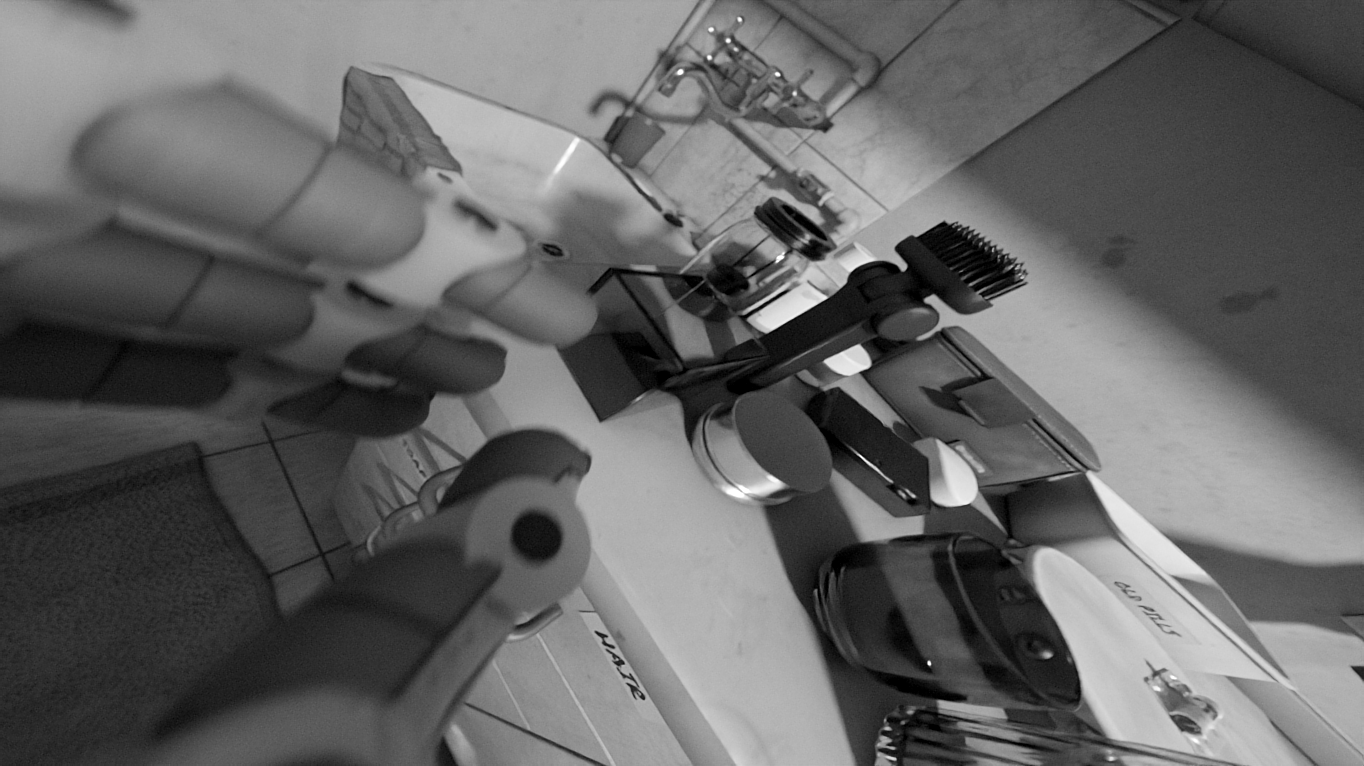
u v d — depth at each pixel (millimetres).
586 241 778
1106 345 479
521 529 63
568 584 64
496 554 58
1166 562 430
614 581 166
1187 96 402
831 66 574
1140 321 458
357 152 52
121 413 691
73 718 487
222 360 75
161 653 551
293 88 519
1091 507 383
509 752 389
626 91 750
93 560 571
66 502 591
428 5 501
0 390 59
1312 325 390
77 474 615
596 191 754
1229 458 442
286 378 82
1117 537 345
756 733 154
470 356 88
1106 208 453
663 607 167
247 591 630
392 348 78
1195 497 465
